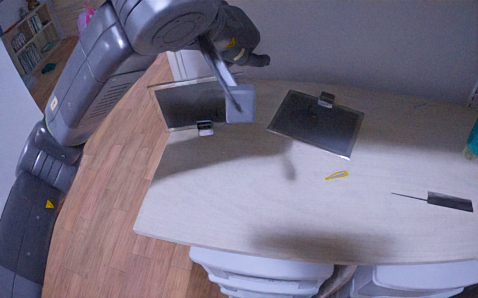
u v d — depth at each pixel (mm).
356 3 482
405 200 445
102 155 1607
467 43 459
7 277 176
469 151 484
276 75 672
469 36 444
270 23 563
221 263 556
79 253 1207
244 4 536
